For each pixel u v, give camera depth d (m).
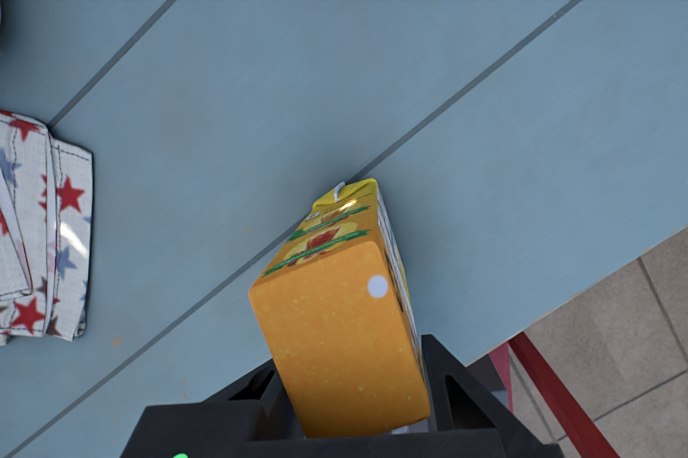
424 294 0.201
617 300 0.740
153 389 0.227
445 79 0.177
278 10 0.176
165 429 0.078
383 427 0.099
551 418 0.806
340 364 0.096
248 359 0.218
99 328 0.220
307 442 0.072
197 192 0.198
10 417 0.238
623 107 0.175
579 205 0.186
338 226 0.117
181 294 0.211
